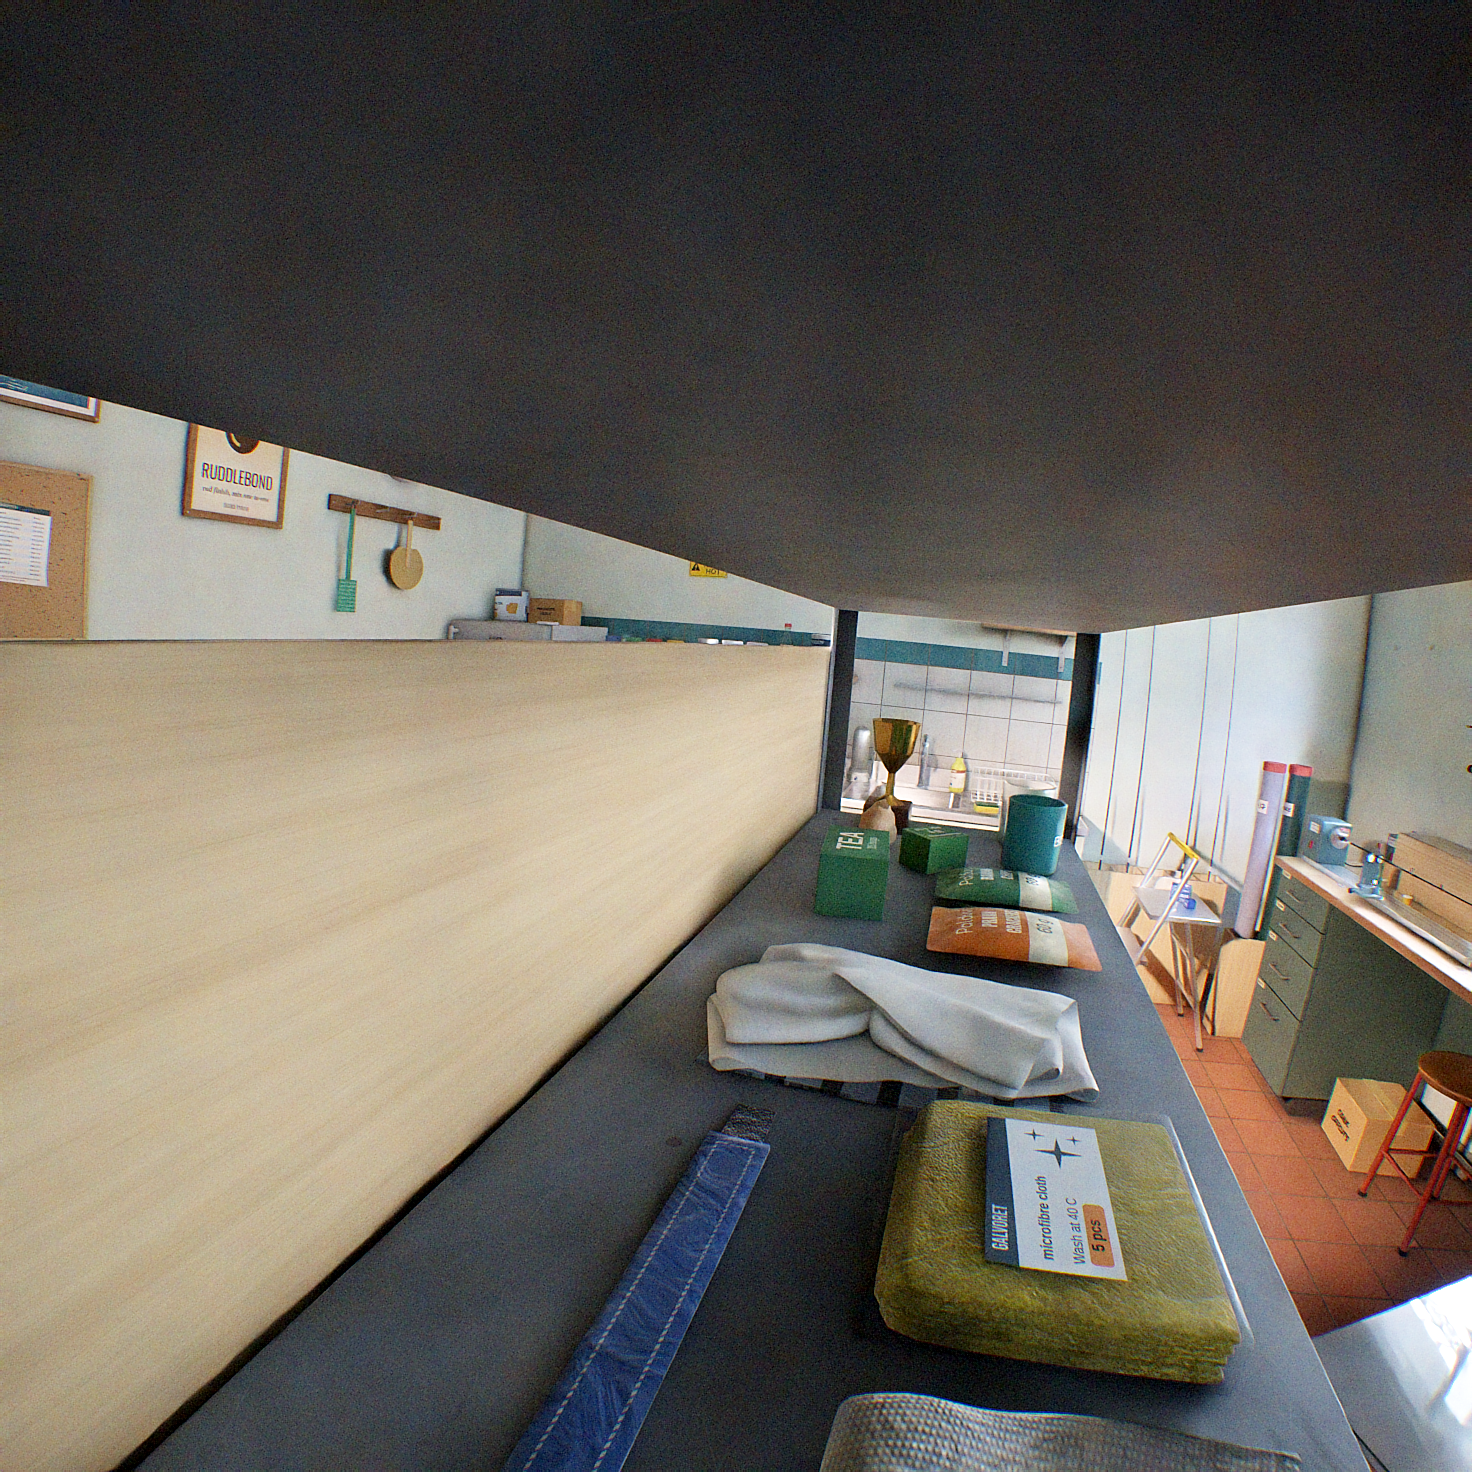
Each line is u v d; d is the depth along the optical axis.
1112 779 3.088
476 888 0.345
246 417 0.164
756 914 0.727
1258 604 0.398
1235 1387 0.209
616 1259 0.277
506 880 0.371
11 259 0.074
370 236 0.080
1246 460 0.142
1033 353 0.109
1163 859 3.122
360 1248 0.261
